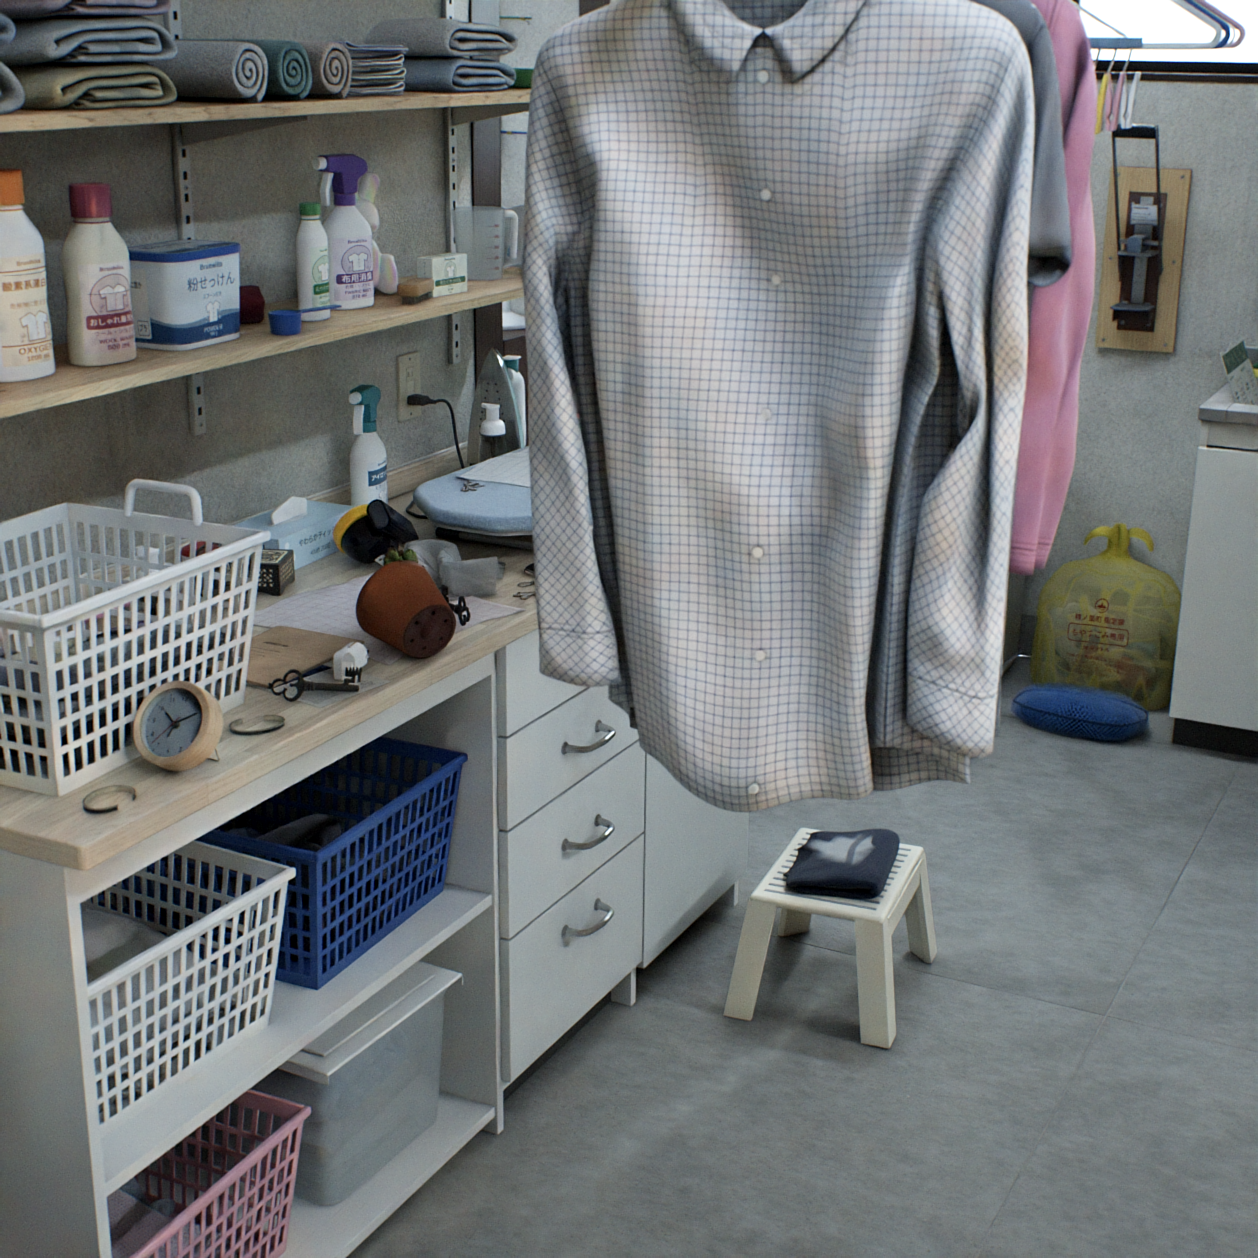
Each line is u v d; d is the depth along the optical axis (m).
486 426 3.363
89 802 2.034
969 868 3.881
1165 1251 2.668
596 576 1.745
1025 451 1.718
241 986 2.349
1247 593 4.320
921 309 1.541
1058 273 1.581
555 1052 3.164
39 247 2.281
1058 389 1.700
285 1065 2.584
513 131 5.438
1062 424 1.717
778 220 1.594
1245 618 4.338
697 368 1.646
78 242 2.347
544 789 2.855
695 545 1.697
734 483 1.657
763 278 1.638
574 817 2.962
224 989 2.517
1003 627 1.697
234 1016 2.441
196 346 2.535
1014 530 1.738
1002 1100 3.041
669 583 1.709
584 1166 2.852
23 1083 2.076
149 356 2.471
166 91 2.404
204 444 2.890
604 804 3.054
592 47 1.617
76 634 2.003
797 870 3.279
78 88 2.255
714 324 1.644
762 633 1.693
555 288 1.716
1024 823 4.105
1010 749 4.527
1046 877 3.844
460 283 3.090
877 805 4.192
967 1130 2.957
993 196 1.481
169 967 2.203
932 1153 2.895
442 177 3.367
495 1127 2.929
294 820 2.946
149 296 2.497
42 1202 2.119
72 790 2.066
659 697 1.739
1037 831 4.065
